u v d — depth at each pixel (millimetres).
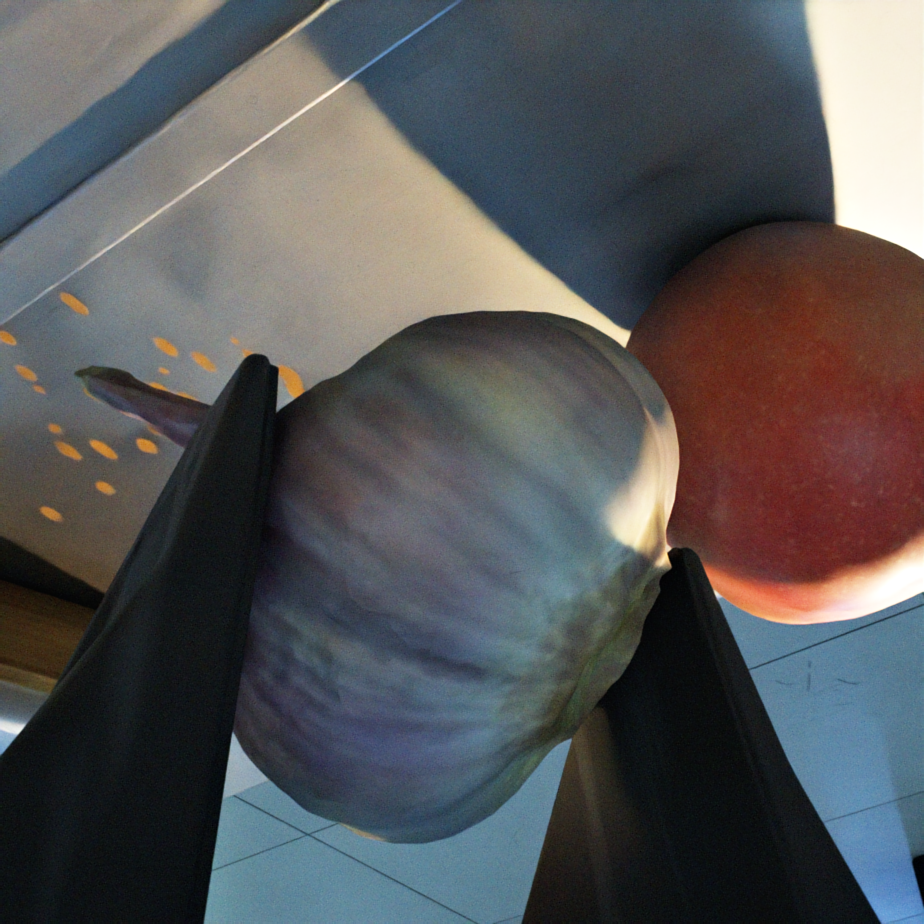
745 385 199
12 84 208
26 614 303
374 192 228
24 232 228
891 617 1834
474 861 2448
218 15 200
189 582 81
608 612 102
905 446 192
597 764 126
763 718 114
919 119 221
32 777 65
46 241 230
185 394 266
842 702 2024
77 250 232
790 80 214
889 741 2137
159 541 97
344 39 201
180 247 236
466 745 102
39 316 247
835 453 193
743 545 206
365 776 101
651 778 119
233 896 2526
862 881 2622
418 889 2544
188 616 79
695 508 209
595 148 223
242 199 228
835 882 104
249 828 2284
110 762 68
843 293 198
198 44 204
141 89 210
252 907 2575
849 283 199
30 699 287
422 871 2474
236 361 260
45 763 66
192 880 66
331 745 100
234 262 239
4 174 221
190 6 199
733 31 207
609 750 126
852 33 208
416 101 214
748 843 105
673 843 113
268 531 97
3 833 62
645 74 212
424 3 197
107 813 66
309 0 199
